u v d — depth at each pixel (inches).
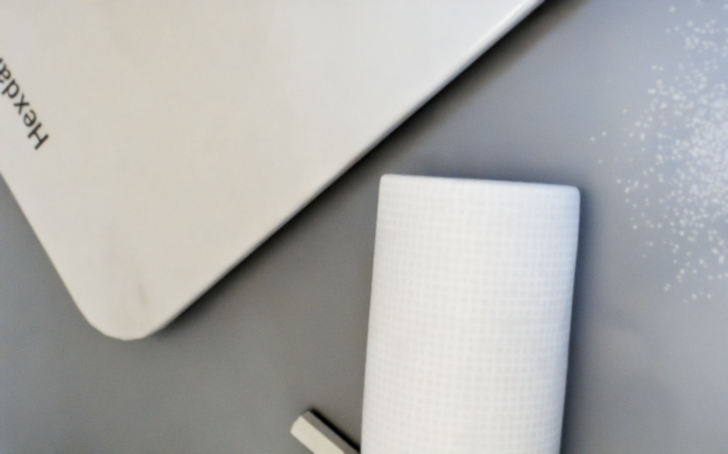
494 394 7.11
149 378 10.62
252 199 9.07
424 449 7.23
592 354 8.34
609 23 8.16
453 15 8.06
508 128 8.60
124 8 9.68
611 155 8.19
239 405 10.08
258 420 9.97
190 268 9.43
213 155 9.25
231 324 10.08
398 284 7.36
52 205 10.24
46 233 10.30
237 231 9.16
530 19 8.47
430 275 7.15
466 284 7.05
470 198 7.00
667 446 8.08
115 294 9.89
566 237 7.30
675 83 7.93
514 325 7.10
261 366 9.93
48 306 11.27
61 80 10.11
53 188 10.22
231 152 9.15
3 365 11.65
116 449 10.88
